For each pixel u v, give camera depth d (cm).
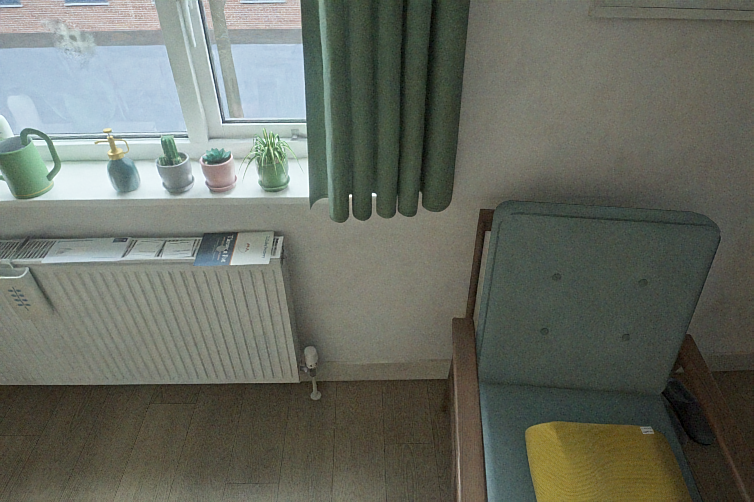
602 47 112.7
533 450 119.0
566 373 135.3
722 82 118.7
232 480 159.7
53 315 146.5
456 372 127.5
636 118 124.5
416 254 152.2
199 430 173.7
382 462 165.3
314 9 99.7
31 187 128.2
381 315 169.7
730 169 135.1
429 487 158.7
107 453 166.2
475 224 145.2
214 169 127.1
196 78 134.0
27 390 185.5
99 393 185.1
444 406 176.5
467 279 159.8
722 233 150.3
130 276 137.1
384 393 186.9
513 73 116.2
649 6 105.9
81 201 130.0
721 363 192.2
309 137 113.1
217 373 168.0
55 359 160.6
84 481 158.3
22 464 162.3
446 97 103.5
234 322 150.6
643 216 117.2
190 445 169.2
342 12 90.8
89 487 156.8
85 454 165.7
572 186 137.5
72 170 141.6
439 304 167.0
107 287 140.0
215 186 131.2
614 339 129.2
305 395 185.9
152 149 144.7
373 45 105.9
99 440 169.9
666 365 131.4
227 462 164.6
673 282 120.5
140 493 155.8
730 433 113.6
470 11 106.9
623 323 126.8
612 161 132.6
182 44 125.6
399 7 90.6
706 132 127.5
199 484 158.5
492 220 126.2
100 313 147.3
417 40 94.3
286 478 160.6
